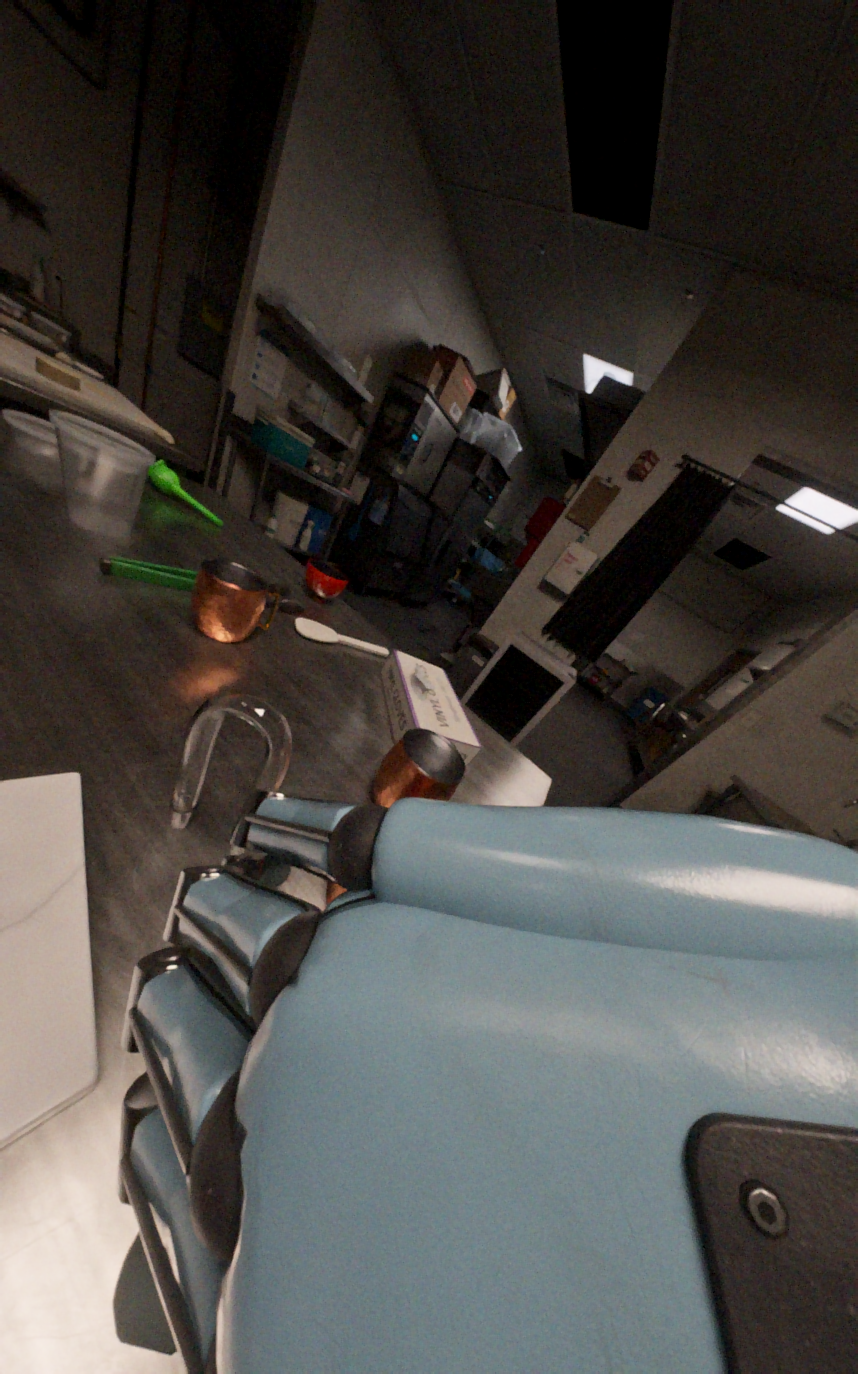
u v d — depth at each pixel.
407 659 0.627
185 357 3.274
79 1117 0.146
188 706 0.356
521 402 4.813
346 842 0.055
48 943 0.168
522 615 2.736
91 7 1.900
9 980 0.153
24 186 2.059
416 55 1.776
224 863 0.121
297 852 0.067
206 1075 0.052
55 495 0.541
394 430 3.261
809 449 1.804
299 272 2.223
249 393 2.472
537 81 1.595
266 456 2.368
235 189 2.803
